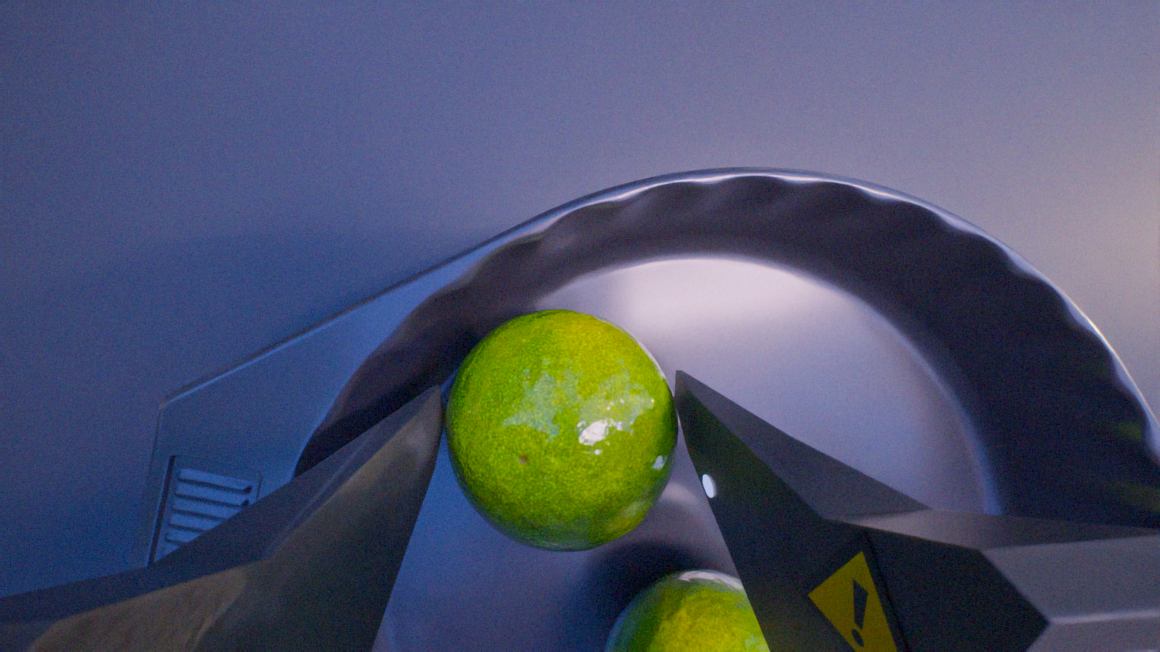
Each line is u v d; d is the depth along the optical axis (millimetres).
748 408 148
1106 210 159
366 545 75
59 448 137
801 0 146
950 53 151
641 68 144
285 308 140
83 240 134
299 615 60
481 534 144
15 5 129
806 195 108
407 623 144
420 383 133
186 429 95
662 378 101
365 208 140
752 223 127
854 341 150
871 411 152
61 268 134
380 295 96
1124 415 115
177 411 94
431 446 101
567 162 144
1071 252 159
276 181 137
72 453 138
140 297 137
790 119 148
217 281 138
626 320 143
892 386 152
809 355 149
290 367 95
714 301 145
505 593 146
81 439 138
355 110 138
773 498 68
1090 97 156
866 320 150
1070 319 109
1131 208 160
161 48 133
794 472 66
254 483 97
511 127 142
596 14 142
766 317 147
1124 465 121
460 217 142
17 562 139
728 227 131
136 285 136
